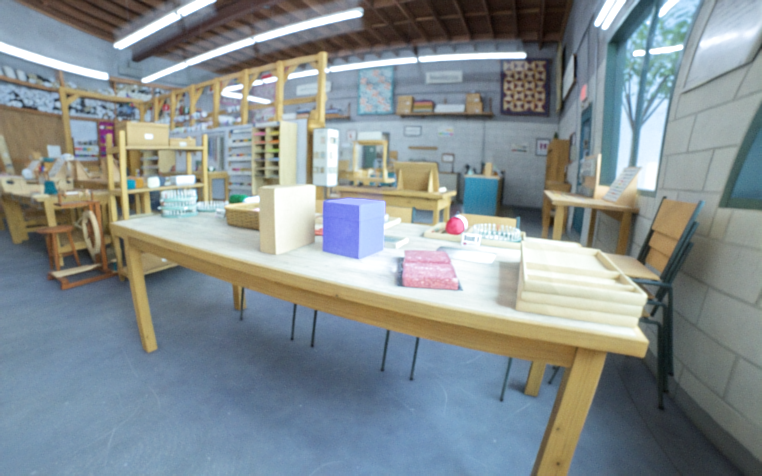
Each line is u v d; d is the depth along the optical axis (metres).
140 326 1.523
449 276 0.771
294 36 8.588
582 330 0.540
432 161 9.603
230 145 5.021
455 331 0.720
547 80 7.624
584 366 0.586
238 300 2.176
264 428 1.146
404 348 1.816
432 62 9.062
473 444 1.089
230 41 8.557
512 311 0.637
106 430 1.022
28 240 3.634
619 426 1.115
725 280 1.062
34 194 2.801
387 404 1.340
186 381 1.366
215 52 6.297
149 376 1.353
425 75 9.234
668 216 1.279
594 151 3.485
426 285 0.768
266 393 1.364
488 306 0.665
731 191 1.090
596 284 0.602
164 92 8.869
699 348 1.141
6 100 5.830
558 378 1.463
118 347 1.545
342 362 1.660
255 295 2.472
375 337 1.935
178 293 2.379
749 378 0.964
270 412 1.243
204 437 1.052
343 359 1.688
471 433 1.149
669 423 1.136
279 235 1.002
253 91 12.233
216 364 1.539
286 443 1.080
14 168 6.058
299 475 0.940
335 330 2.003
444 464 1.001
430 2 6.294
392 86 9.647
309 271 0.862
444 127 9.252
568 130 5.885
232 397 1.307
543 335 0.575
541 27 6.385
